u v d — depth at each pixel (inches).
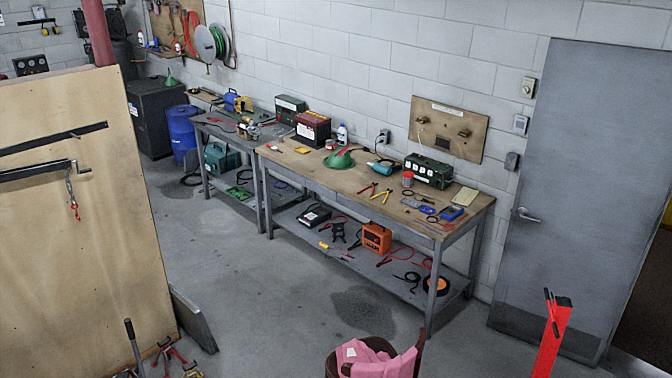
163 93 214.09
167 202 192.33
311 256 162.87
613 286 110.86
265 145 155.60
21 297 95.73
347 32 143.67
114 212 103.93
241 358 125.32
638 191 99.32
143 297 117.46
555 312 88.13
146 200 108.62
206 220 181.34
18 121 84.48
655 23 90.45
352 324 136.05
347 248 153.87
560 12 101.18
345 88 152.55
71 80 88.41
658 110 91.34
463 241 141.73
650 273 156.63
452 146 131.14
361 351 103.08
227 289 148.23
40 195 91.55
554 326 85.95
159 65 233.52
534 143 106.27
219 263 159.18
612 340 131.72
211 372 121.42
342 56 148.48
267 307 141.61
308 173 139.13
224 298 144.75
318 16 149.35
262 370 122.09
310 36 154.93
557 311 87.89
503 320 131.23
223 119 176.96
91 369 113.80
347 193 130.20
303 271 156.01
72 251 100.11
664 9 88.79
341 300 144.43
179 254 163.17
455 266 147.46
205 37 182.37
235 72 191.28
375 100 145.64
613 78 92.96
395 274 142.96
